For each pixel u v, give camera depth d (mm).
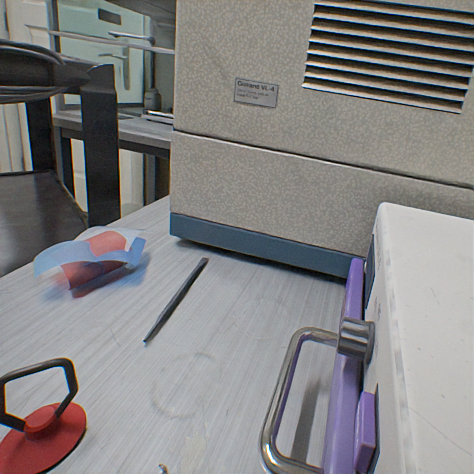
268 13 304
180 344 258
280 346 273
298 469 147
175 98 345
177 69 335
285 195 351
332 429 151
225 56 322
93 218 549
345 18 293
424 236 226
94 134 511
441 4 276
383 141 316
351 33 295
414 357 116
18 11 1583
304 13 298
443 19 278
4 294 278
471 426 94
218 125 344
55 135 1031
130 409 204
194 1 313
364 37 300
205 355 252
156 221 450
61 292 292
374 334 169
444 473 81
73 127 987
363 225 344
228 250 407
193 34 322
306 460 193
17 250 607
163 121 1095
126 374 226
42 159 990
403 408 98
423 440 88
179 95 343
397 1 281
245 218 369
